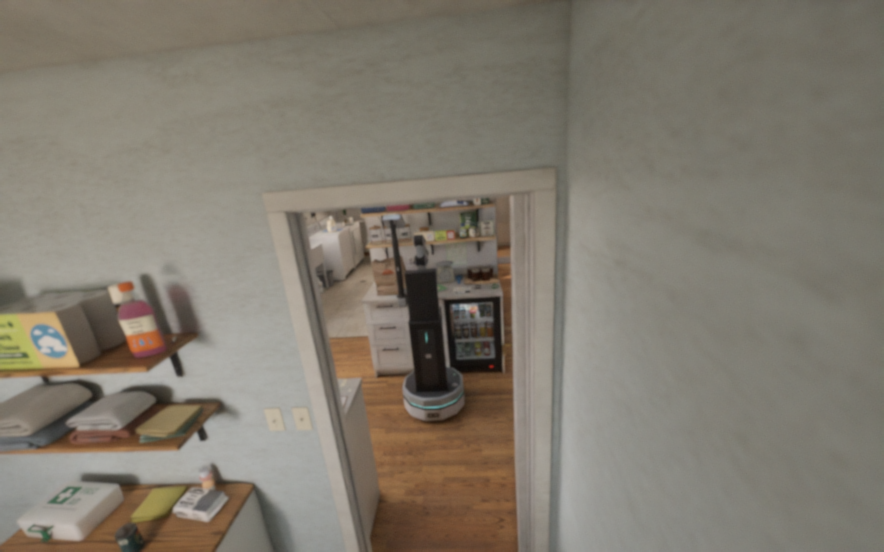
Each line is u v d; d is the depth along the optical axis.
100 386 1.570
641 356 0.715
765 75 0.389
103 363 1.254
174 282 1.381
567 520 1.422
